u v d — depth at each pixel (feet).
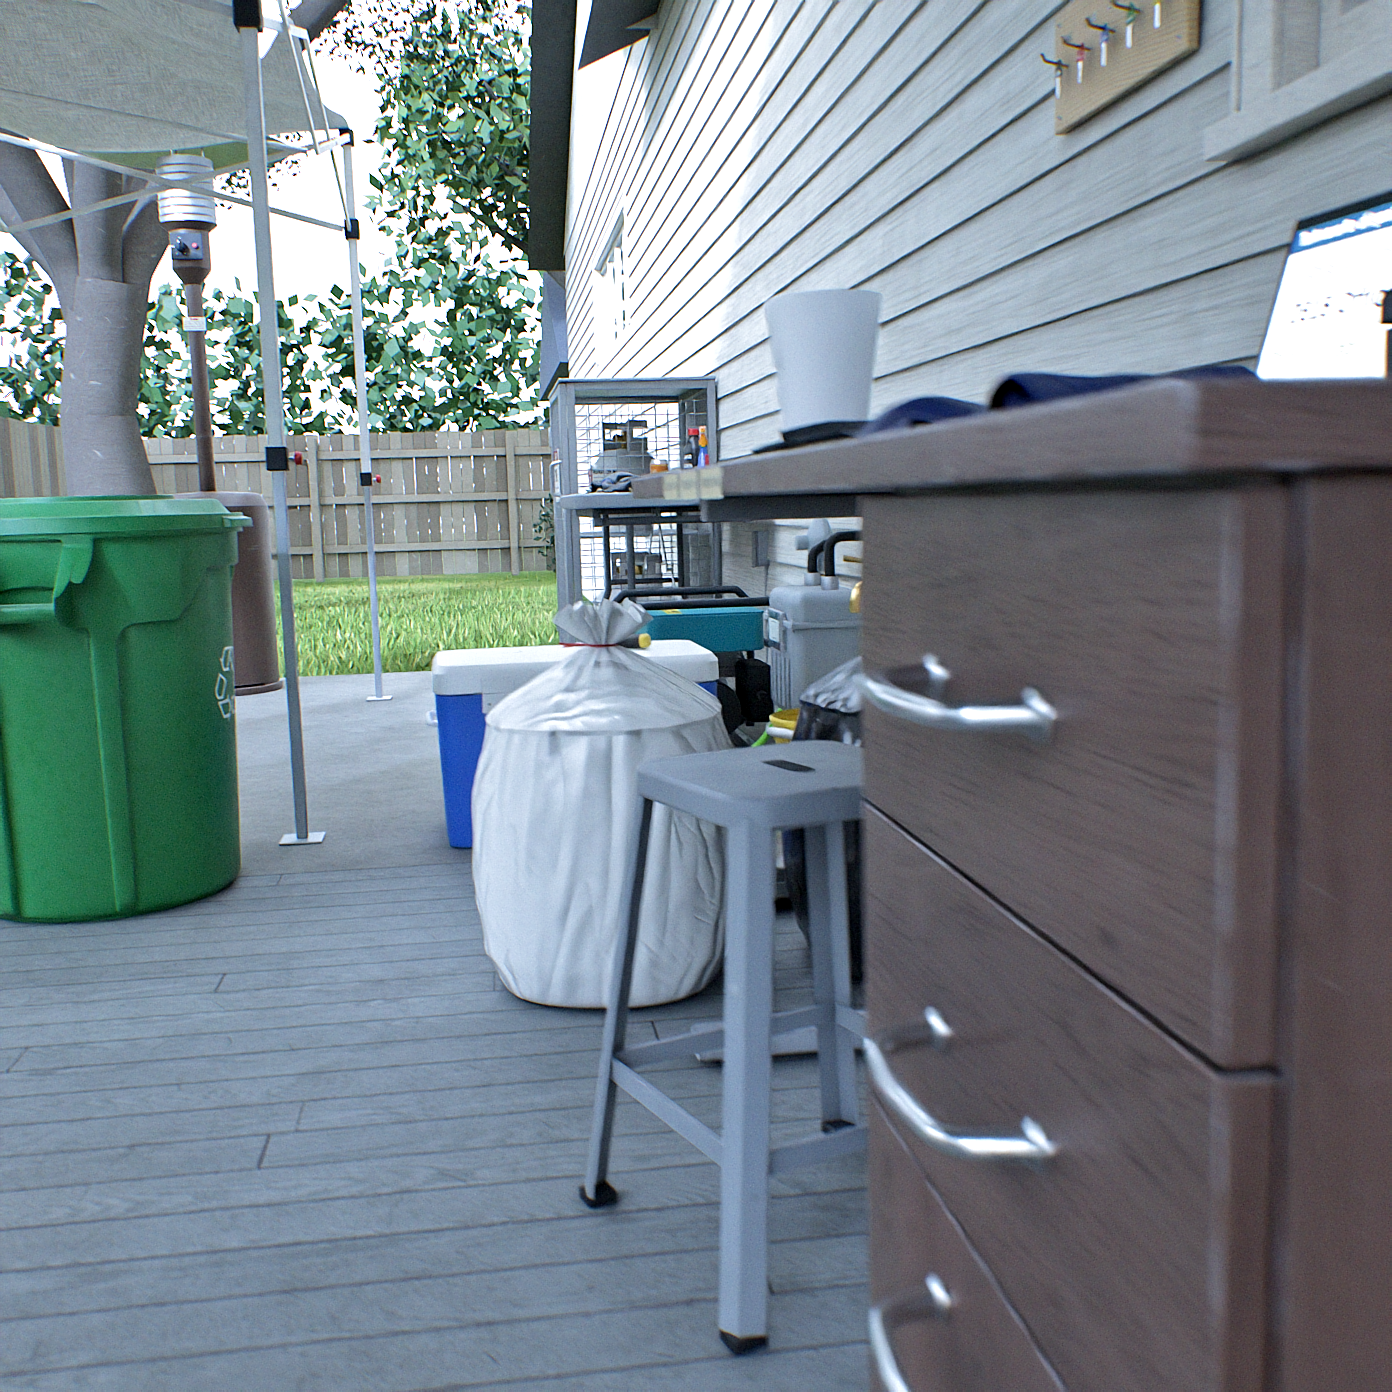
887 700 1.933
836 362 3.512
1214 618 1.350
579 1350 4.038
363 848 10.094
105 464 34.867
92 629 8.152
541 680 6.857
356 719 16.315
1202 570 1.369
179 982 7.315
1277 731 1.344
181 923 8.371
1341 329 4.364
